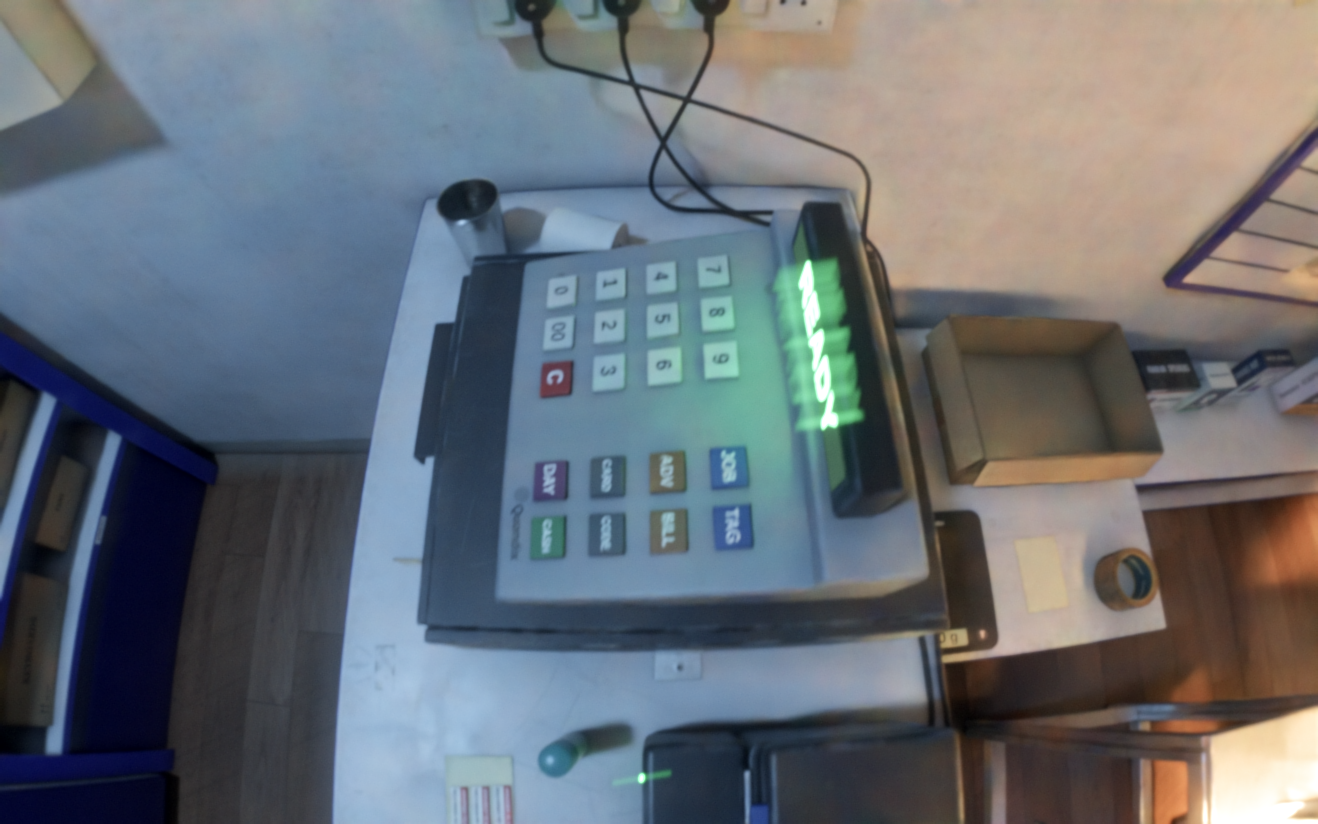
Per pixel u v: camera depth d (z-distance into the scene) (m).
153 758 1.145
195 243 0.758
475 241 0.613
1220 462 0.984
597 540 0.393
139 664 1.191
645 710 0.478
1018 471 0.790
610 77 0.511
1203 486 1.380
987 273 0.867
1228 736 0.547
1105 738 0.762
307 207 0.720
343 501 1.516
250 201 0.696
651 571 0.382
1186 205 0.671
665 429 0.420
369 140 0.628
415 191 0.713
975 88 0.556
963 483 0.872
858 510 0.330
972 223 0.763
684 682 0.487
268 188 0.679
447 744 0.466
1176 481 0.971
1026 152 0.632
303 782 1.217
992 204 0.724
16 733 0.887
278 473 1.552
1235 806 0.506
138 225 0.704
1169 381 0.931
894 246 0.820
